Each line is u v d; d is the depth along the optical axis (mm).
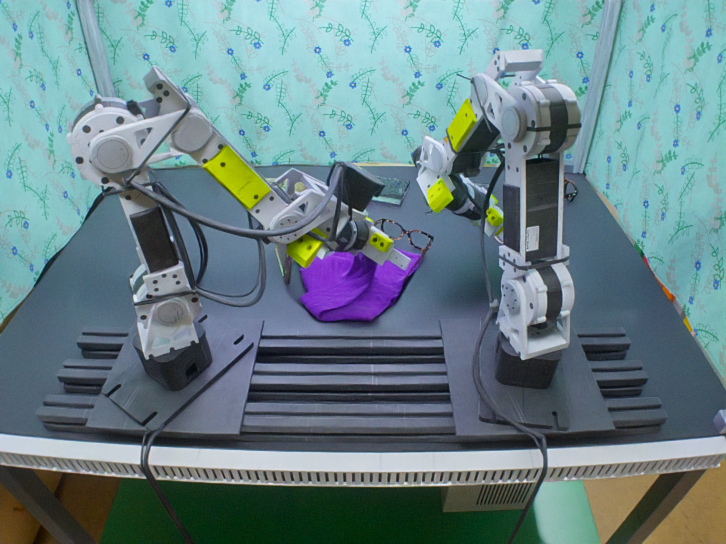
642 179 1046
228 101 1300
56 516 939
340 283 977
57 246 1084
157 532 1202
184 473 692
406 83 1255
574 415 679
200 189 1300
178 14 1150
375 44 1204
